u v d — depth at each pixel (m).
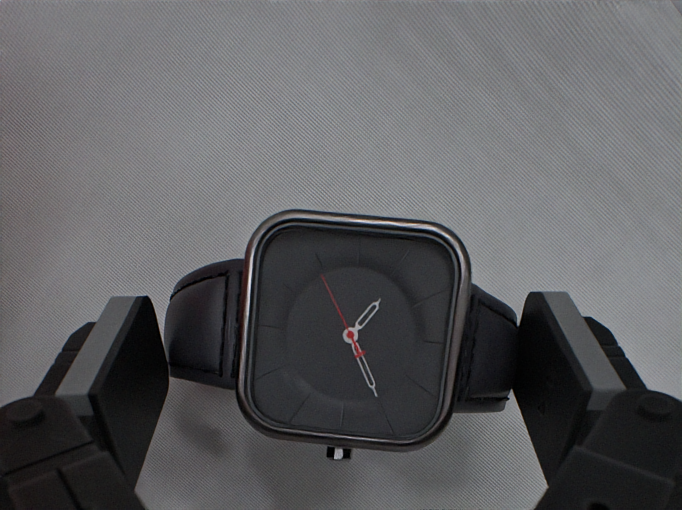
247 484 0.167
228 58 0.151
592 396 0.095
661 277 0.153
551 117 0.148
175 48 0.151
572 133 0.148
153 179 0.156
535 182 0.151
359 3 0.147
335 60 0.149
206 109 0.153
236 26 0.150
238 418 0.164
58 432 0.085
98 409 0.096
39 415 0.086
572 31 0.145
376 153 0.152
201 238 0.157
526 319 0.122
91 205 0.158
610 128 0.148
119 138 0.155
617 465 0.072
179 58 0.152
